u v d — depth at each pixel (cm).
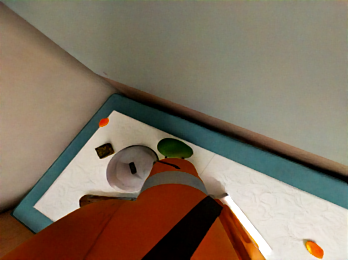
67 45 17.2
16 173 28.4
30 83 20.5
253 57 6.9
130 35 9.4
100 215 5.3
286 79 7.4
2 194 28.7
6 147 23.4
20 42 16.9
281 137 17.7
